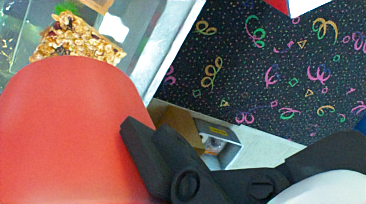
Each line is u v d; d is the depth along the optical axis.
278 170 0.081
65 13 0.349
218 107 1.752
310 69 1.753
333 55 1.734
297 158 0.078
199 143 1.472
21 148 0.108
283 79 1.747
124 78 0.171
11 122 0.121
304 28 1.587
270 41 1.583
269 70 1.688
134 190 0.105
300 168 0.076
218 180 0.087
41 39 0.703
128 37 0.579
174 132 0.120
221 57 1.568
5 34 1.108
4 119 0.124
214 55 1.552
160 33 0.414
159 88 1.586
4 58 1.155
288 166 0.078
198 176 0.088
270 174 0.078
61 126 0.117
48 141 0.110
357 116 2.086
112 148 0.116
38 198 0.092
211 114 1.769
